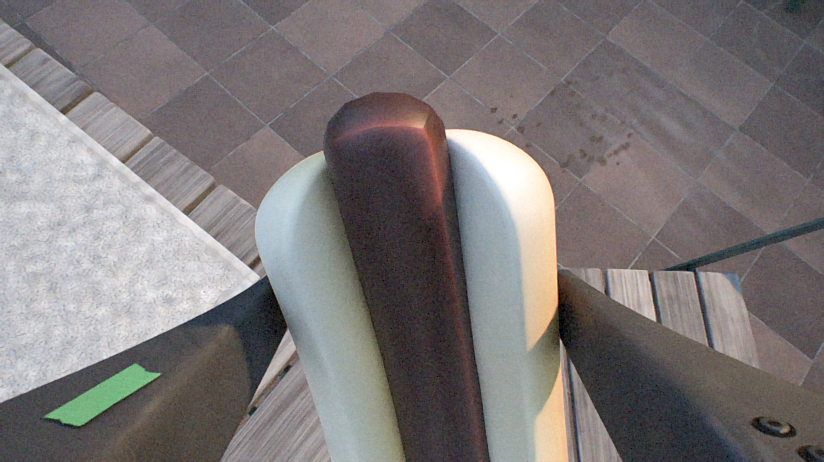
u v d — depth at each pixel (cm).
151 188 37.1
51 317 33.3
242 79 128.7
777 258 123.6
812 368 114.2
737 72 144.1
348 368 12.3
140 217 36.3
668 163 130.8
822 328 117.9
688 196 127.8
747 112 139.2
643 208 125.4
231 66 129.8
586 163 128.6
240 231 37.0
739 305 66.6
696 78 142.0
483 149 10.1
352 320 11.9
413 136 9.1
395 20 140.1
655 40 145.8
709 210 126.8
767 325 117.1
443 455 13.4
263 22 135.8
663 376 8.0
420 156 9.3
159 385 7.6
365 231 10.2
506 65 137.8
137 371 7.9
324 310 11.2
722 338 64.7
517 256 10.3
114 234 35.7
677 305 65.8
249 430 32.3
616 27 146.3
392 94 9.5
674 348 8.8
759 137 136.5
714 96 140.2
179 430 7.7
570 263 118.3
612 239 121.5
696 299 66.4
